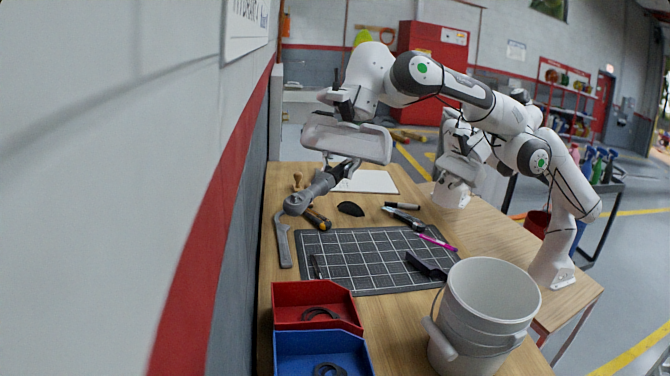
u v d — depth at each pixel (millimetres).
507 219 1483
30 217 54
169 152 169
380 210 1164
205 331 240
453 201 1538
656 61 6414
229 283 390
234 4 318
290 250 919
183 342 177
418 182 3761
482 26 6075
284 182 1312
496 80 6637
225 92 349
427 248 967
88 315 77
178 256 185
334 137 738
